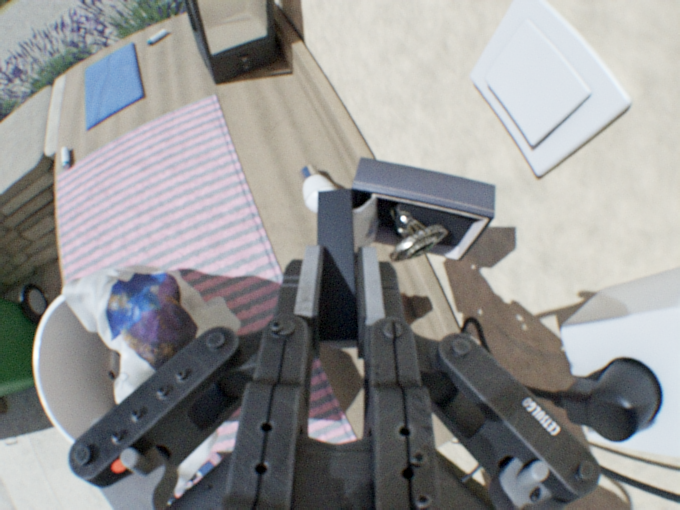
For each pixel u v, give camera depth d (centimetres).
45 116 69.5
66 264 37.5
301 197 43.2
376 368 7.3
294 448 5.2
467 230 14.3
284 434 5.4
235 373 7.8
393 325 8.2
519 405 6.1
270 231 41.6
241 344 8.4
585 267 15.0
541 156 14.8
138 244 39.4
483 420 7.7
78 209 39.7
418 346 8.4
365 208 12.6
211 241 40.4
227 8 34.4
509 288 23.5
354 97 36.6
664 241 9.1
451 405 8.3
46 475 87.8
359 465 5.4
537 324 21.1
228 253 40.2
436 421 37.2
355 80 34.2
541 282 19.5
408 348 7.7
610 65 8.4
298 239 41.7
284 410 5.9
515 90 13.7
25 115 69.0
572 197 14.4
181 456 6.9
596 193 12.6
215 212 41.4
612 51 7.9
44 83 112.4
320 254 11.2
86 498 89.3
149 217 40.5
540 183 16.5
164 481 5.4
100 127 43.8
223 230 40.9
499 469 6.1
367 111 35.2
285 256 41.0
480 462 6.9
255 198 42.6
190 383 6.8
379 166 12.6
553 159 14.0
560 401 12.5
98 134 43.4
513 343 25.1
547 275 18.7
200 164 43.0
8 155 64.7
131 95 45.1
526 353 23.5
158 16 113.8
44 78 110.3
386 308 9.6
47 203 84.6
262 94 47.2
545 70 11.3
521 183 18.1
